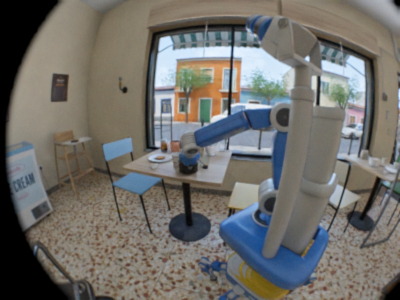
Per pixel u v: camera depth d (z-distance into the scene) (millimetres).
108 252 733
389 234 679
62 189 1248
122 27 1461
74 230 759
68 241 604
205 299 570
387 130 1443
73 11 731
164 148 1215
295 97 258
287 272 291
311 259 320
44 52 617
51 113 1068
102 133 1888
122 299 403
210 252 991
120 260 709
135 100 1717
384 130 1454
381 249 621
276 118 428
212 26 1509
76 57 1268
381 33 1036
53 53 789
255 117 455
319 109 312
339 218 1281
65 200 1079
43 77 766
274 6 1217
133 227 1112
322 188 313
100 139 1918
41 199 621
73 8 692
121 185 1068
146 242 978
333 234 1062
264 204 486
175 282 669
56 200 987
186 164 653
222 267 657
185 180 775
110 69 1637
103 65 1627
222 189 1883
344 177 839
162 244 1000
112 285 471
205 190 1909
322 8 1169
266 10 1247
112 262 659
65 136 1287
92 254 635
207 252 989
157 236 1079
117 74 1650
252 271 535
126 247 857
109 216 1152
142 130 1831
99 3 1047
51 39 633
